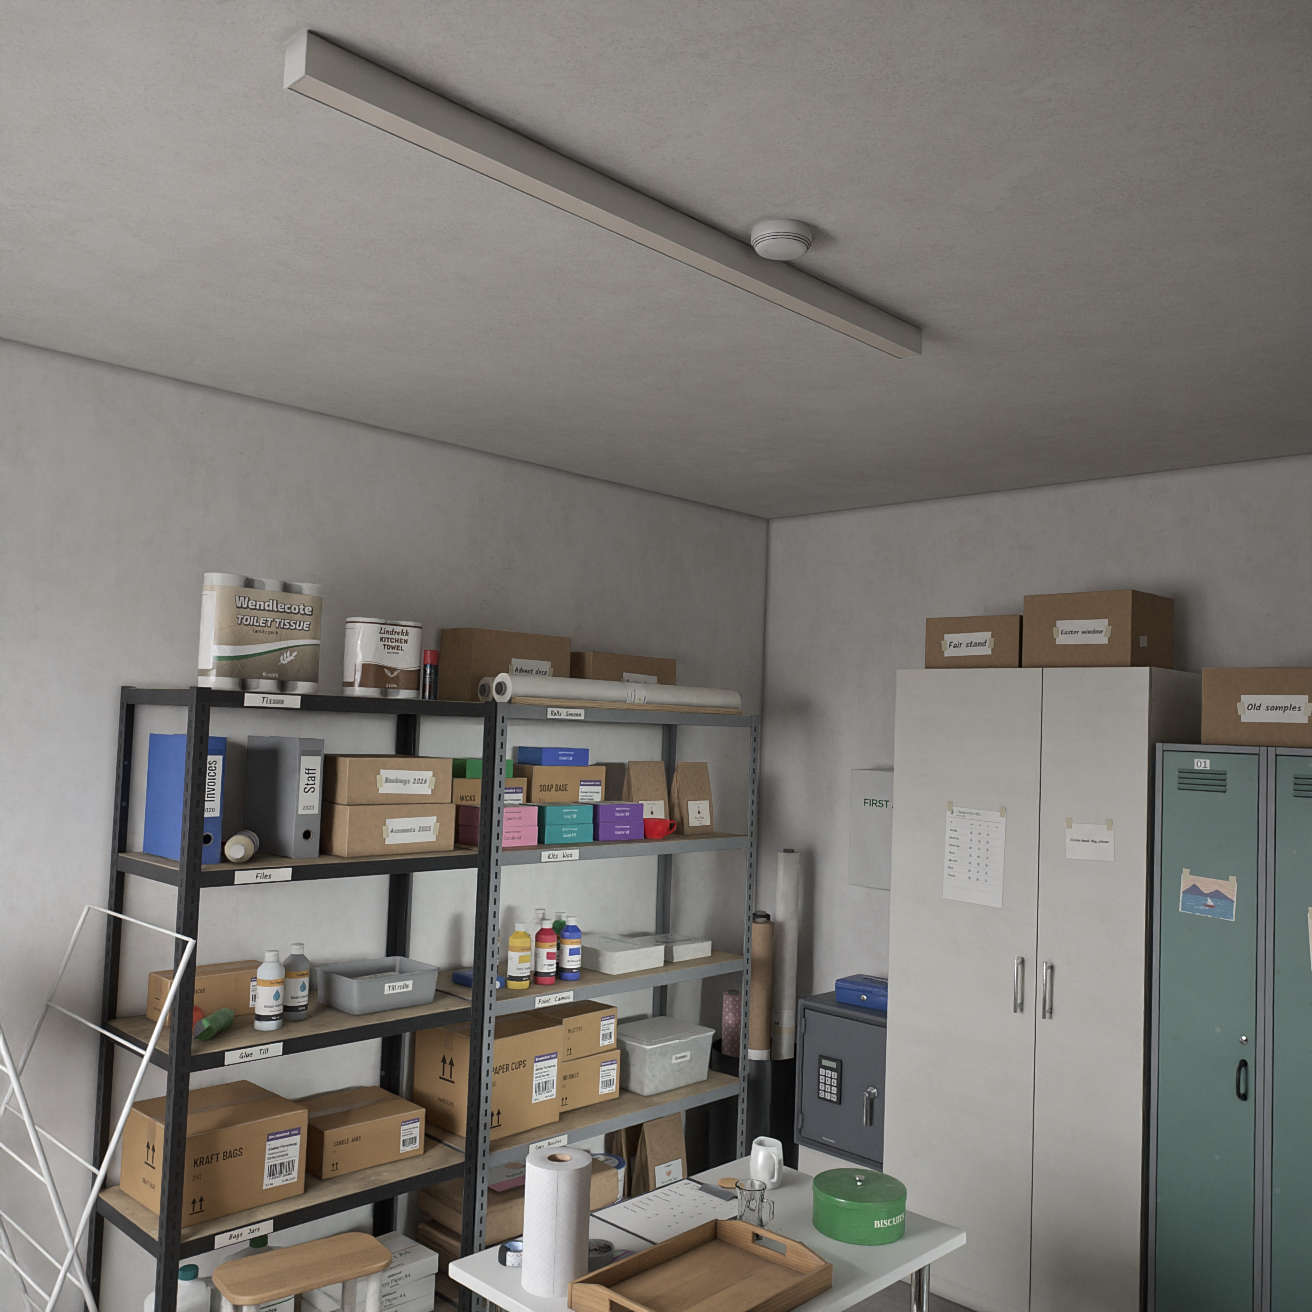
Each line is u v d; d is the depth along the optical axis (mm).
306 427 3576
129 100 1787
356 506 3695
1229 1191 3215
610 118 1788
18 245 2370
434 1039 3724
